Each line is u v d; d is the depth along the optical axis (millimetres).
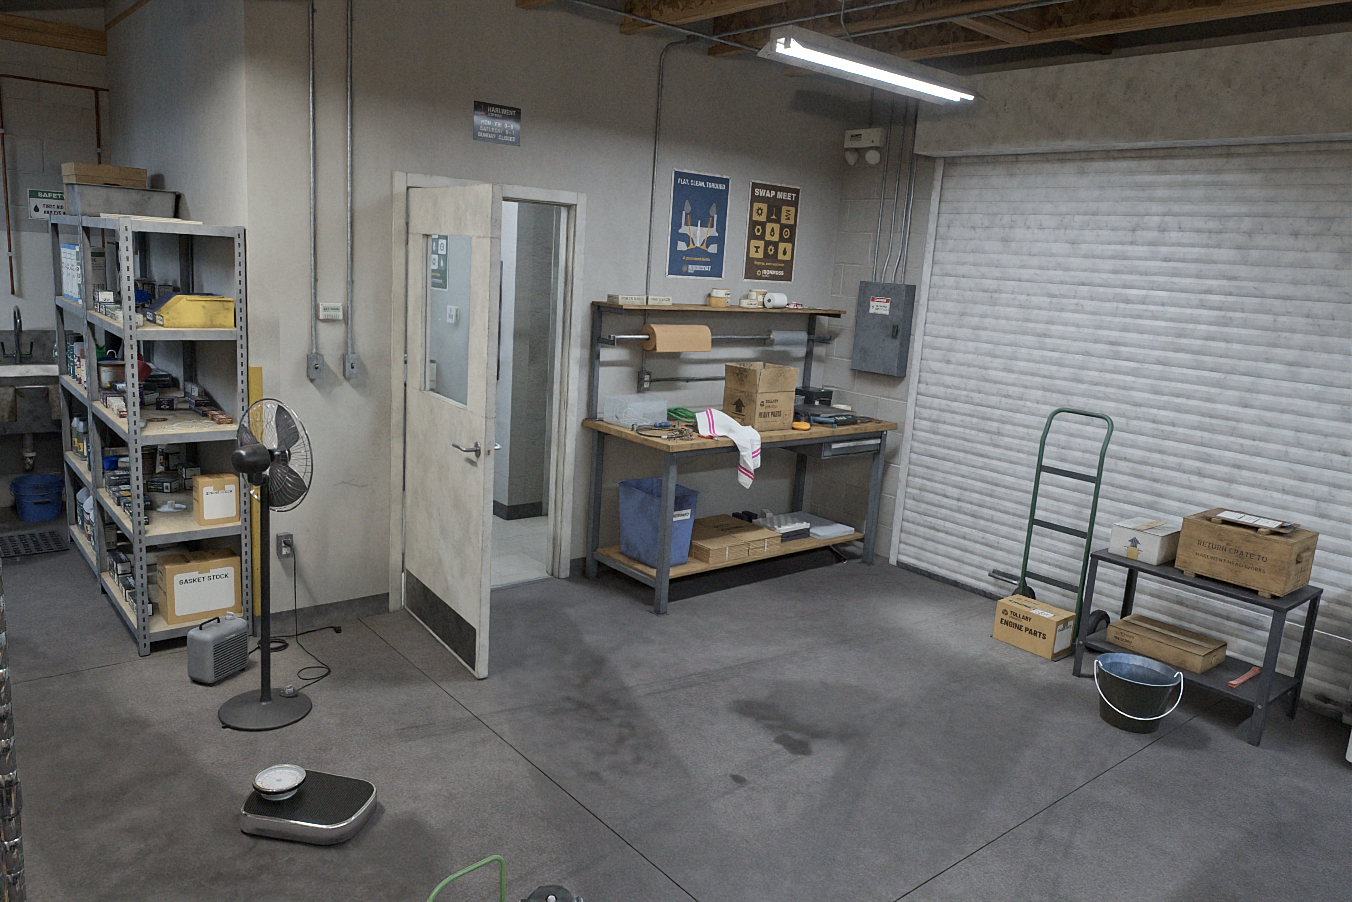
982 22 4220
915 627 4927
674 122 5200
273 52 3850
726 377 5244
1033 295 5161
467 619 4034
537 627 4589
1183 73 4250
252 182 3893
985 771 3533
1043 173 5084
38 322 5817
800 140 5838
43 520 5662
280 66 3876
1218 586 3971
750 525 5630
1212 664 4181
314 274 4106
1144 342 4724
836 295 6258
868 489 6176
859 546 6264
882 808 3242
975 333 5444
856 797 3299
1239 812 3371
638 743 3563
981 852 3032
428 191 4114
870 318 5927
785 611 5028
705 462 5848
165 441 3892
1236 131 4105
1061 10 4364
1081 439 4997
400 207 4296
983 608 5281
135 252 5508
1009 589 5363
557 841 2939
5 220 5619
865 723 3843
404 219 4318
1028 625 4686
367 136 4154
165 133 4830
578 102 4794
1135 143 4467
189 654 3760
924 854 3001
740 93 5460
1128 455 4809
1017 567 5316
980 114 5028
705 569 5086
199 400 4381
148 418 4164
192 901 2569
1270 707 4256
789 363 6161
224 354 4317
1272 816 3360
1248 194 4338
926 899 2785
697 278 5517
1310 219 4156
